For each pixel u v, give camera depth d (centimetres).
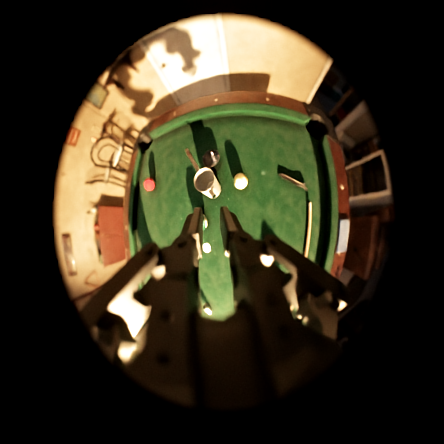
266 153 26.8
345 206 16.6
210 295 29.8
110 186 90.9
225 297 28.8
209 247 29.9
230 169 28.9
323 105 68.0
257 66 37.9
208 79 58.2
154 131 31.8
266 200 26.9
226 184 29.1
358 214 60.6
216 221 29.6
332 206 18.4
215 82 62.8
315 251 23.1
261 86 60.8
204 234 30.2
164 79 43.8
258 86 61.8
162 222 33.7
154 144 36.4
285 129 25.1
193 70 44.3
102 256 61.8
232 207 28.7
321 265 20.9
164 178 33.8
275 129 25.9
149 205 35.5
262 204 27.1
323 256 20.9
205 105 26.6
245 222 28.0
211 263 29.8
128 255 34.8
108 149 68.9
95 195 61.1
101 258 59.8
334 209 18.1
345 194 16.5
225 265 28.9
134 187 33.8
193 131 31.8
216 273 29.5
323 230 22.5
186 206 31.5
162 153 34.7
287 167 25.5
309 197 23.9
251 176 27.7
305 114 19.2
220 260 29.2
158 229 34.1
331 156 17.7
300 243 24.5
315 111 17.6
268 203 26.8
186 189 31.6
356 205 48.0
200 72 48.2
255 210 27.5
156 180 34.8
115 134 72.4
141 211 36.8
